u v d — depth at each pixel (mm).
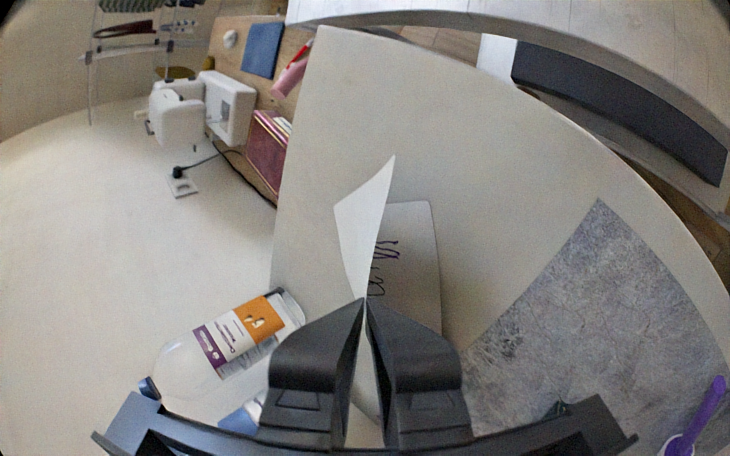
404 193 211
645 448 98
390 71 181
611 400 131
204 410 306
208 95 667
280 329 340
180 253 514
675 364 87
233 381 367
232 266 551
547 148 133
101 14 534
